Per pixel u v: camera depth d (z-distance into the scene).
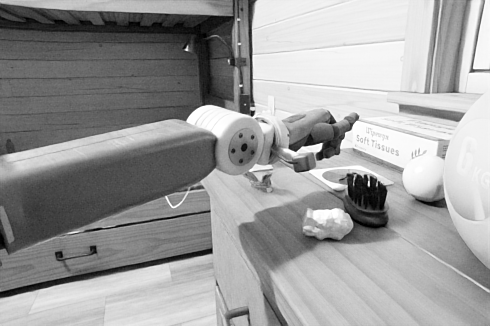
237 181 0.553
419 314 0.256
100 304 1.552
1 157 0.258
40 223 0.248
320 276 0.303
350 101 0.993
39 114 2.393
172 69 2.625
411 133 0.554
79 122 2.492
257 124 0.371
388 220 0.409
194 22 2.251
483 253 0.274
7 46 2.243
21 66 2.290
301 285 0.291
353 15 0.940
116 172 0.278
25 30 2.212
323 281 0.296
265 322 0.388
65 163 0.254
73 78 2.410
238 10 1.634
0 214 0.226
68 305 1.550
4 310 1.547
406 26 0.747
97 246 1.694
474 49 0.699
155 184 0.307
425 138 0.525
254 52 1.700
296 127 0.439
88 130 2.526
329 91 1.092
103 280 1.727
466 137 0.287
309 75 1.203
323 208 0.445
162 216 1.771
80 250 1.670
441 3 0.678
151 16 1.956
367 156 0.678
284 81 1.406
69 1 1.406
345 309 0.262
